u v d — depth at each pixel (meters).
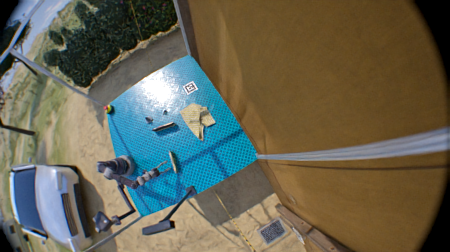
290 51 0.318
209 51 0.972
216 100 0.862
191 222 1.359
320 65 0.251
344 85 0.210
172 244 1.257
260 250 1.207
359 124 0.201
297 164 0.648
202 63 1.395
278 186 1.169
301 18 0.200
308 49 0.254
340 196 0.342
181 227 1.339
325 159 0.212
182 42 2.120
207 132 0.808
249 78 0.682
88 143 1.647
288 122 0.562
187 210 1.404
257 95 0.700
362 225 0.196
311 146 0.465
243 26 0.440
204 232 1.321
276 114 0.625
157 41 2.187
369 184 0.189
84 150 1.615
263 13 0.298
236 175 1.509
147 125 0.830
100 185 1.461
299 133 0.510
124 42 1.673
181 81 0.911
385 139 0.124
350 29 0.107
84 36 0.955
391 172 0.103
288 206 1.150
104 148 1.620
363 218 0.196
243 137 0.795
